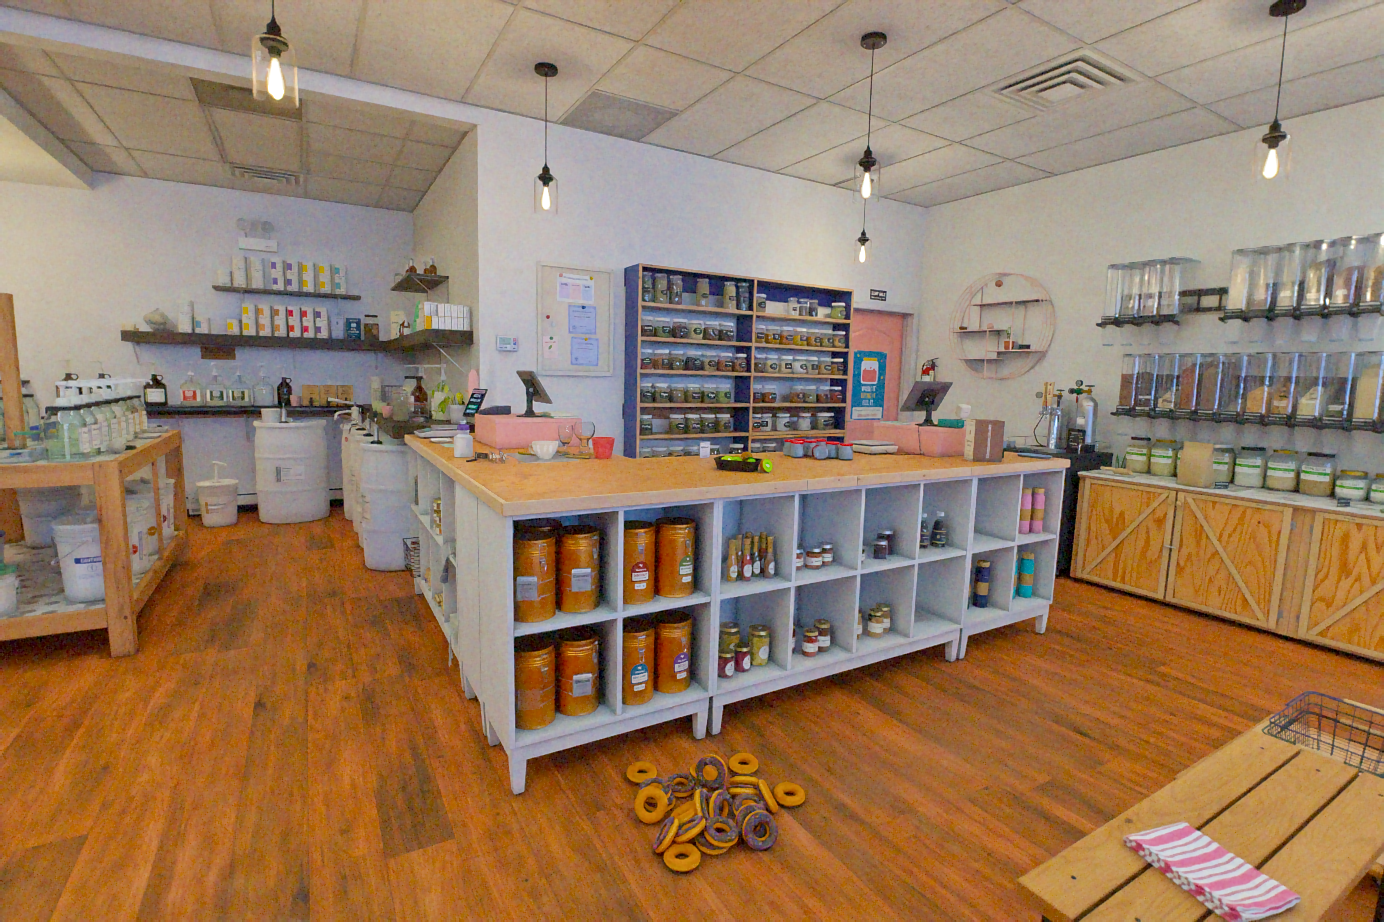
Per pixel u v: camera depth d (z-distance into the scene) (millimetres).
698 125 4338
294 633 3381
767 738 2521
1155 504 4135
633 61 3461
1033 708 2798
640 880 1789
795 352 5612
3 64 3397
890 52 3289
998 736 2569
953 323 5874
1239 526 3759
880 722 2659
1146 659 3326
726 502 2869
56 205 5222
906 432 3621
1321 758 1649
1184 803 1463
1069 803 2160
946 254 6044
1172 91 3582
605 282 4650
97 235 5376
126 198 5442
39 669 2883
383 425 4646
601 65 3516
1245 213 4090
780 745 2475
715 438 5299
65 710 2552
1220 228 4210
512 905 1690
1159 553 4132
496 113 4150
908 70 3476
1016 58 3304
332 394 6107
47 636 3234
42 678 2802
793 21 3024
